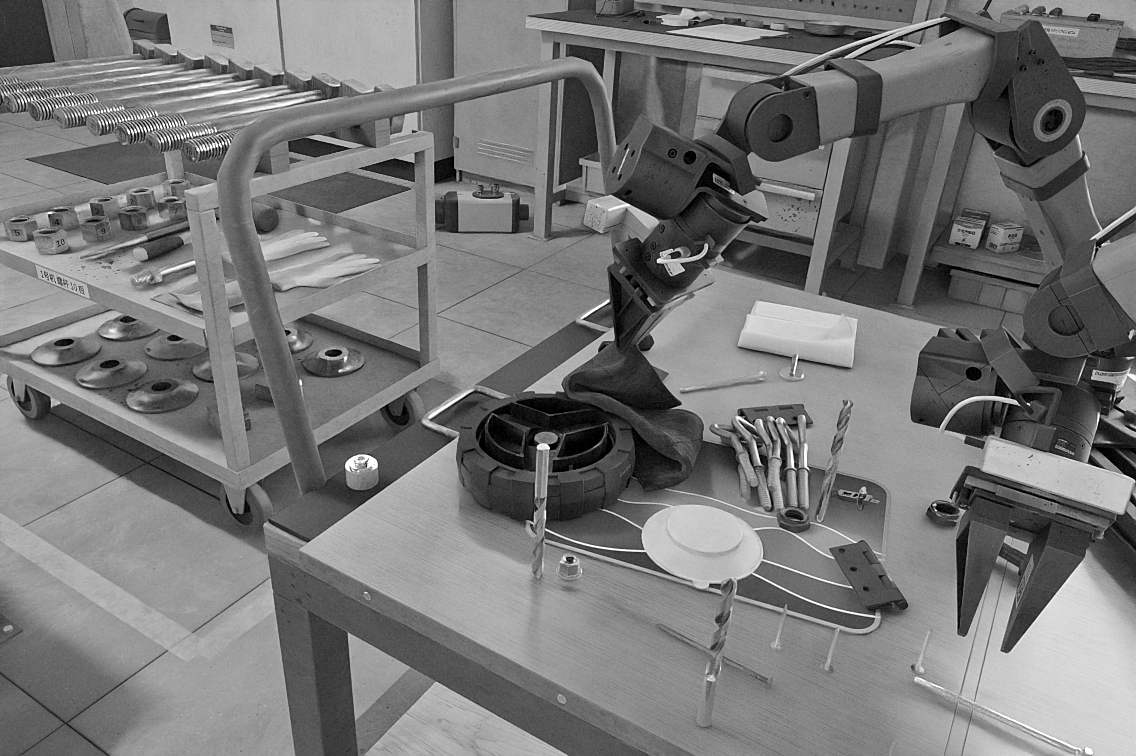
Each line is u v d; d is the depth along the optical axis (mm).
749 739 605
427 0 3537
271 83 1812
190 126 1433
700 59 2757
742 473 870
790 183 2768
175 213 1977
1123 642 710
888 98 738
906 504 864
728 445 938
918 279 2905
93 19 5059
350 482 868
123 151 4070
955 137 2681
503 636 677
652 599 723
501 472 799
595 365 923
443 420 995
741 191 752
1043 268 2818
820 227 2759
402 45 3603
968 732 621
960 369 687
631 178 729
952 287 3026
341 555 749
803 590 740
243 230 773
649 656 667
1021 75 741
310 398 1865
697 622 702
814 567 768
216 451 1670
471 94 1026
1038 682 667
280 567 837
